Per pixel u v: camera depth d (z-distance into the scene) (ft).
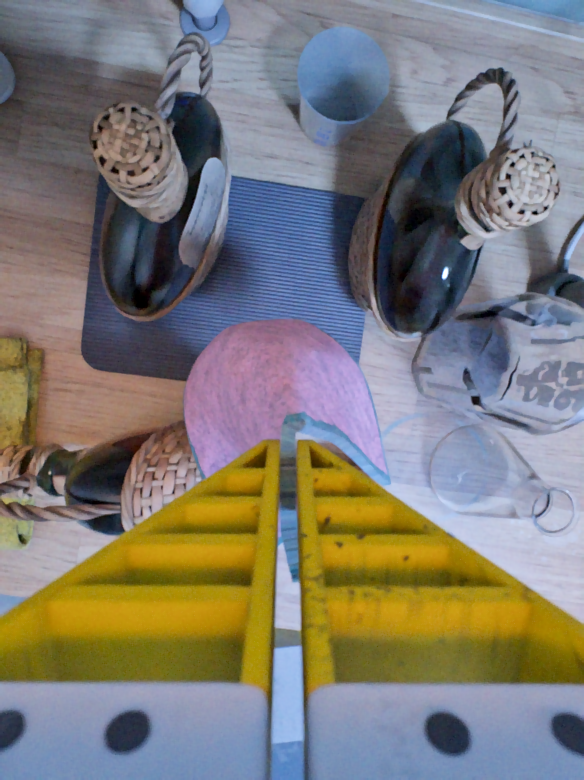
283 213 1.428
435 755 0.166
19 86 1.362
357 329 1.466
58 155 1.381
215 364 0.824
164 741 0.170
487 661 0.249
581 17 1.312
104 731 0.173
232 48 1.403
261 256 1.430
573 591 1.590
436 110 1.461
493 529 1.555
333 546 0.288
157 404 1.445
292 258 1.438
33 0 1.352
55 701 0.184
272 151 1.429
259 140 1.424
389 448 1.511
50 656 0.246
